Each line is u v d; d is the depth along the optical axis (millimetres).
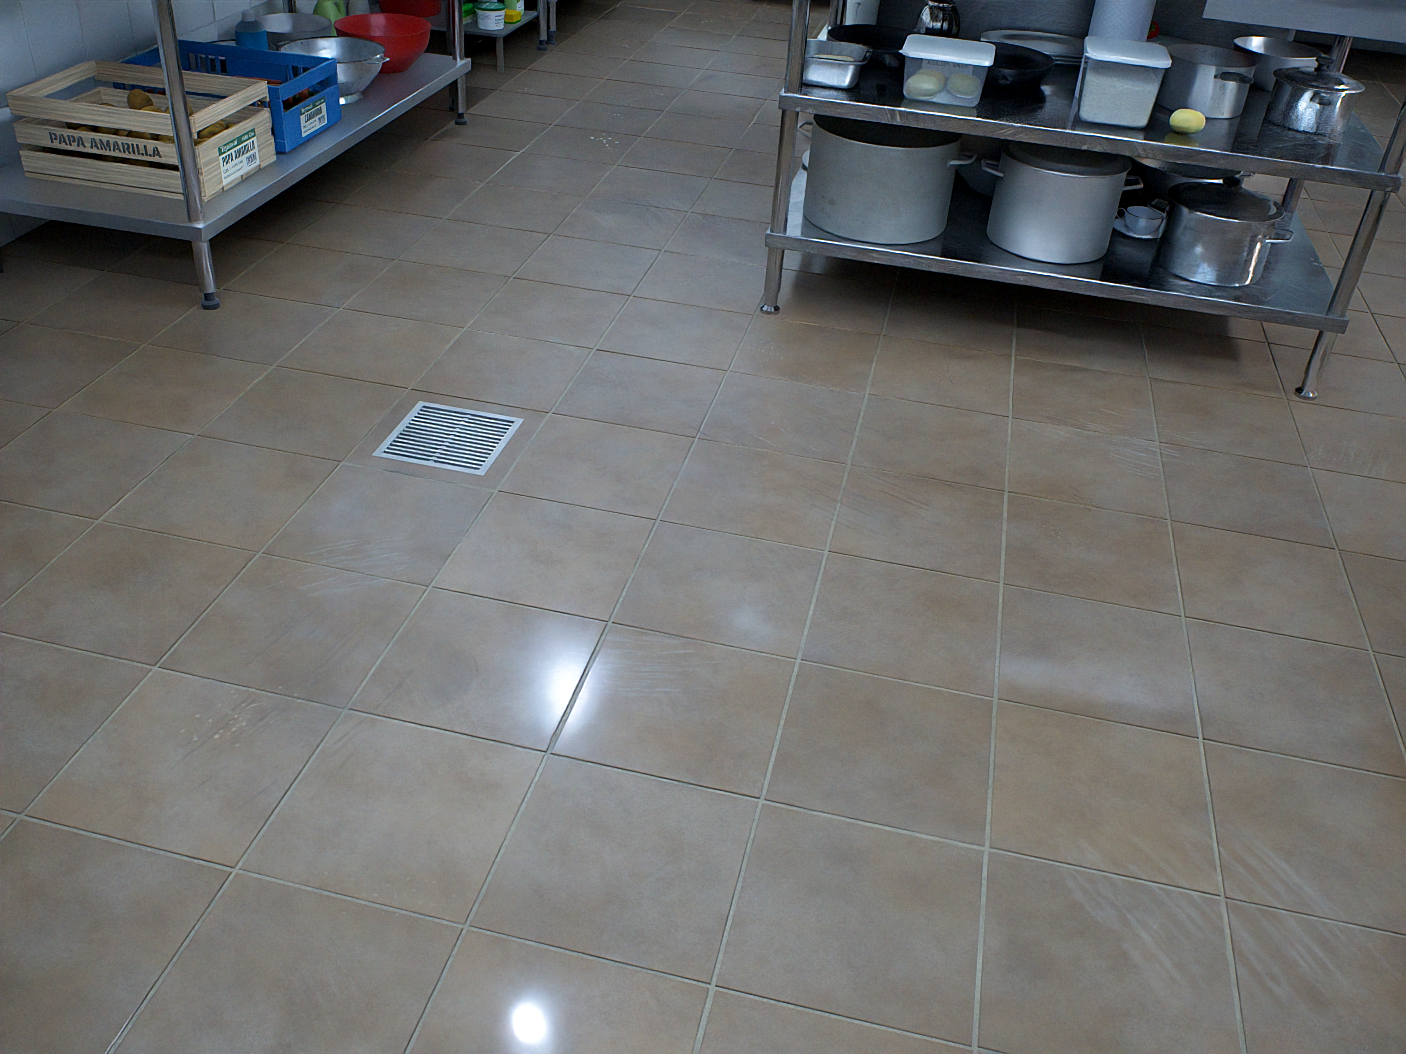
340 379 2551
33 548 2022
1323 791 1745
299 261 3024
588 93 4362
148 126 2692
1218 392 2749
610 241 3245
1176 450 2522
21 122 2779
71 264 2934
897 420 2552
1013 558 2171
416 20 3771
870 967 1461
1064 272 2735
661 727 1772
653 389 2596
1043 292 3147
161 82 2969
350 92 3407
